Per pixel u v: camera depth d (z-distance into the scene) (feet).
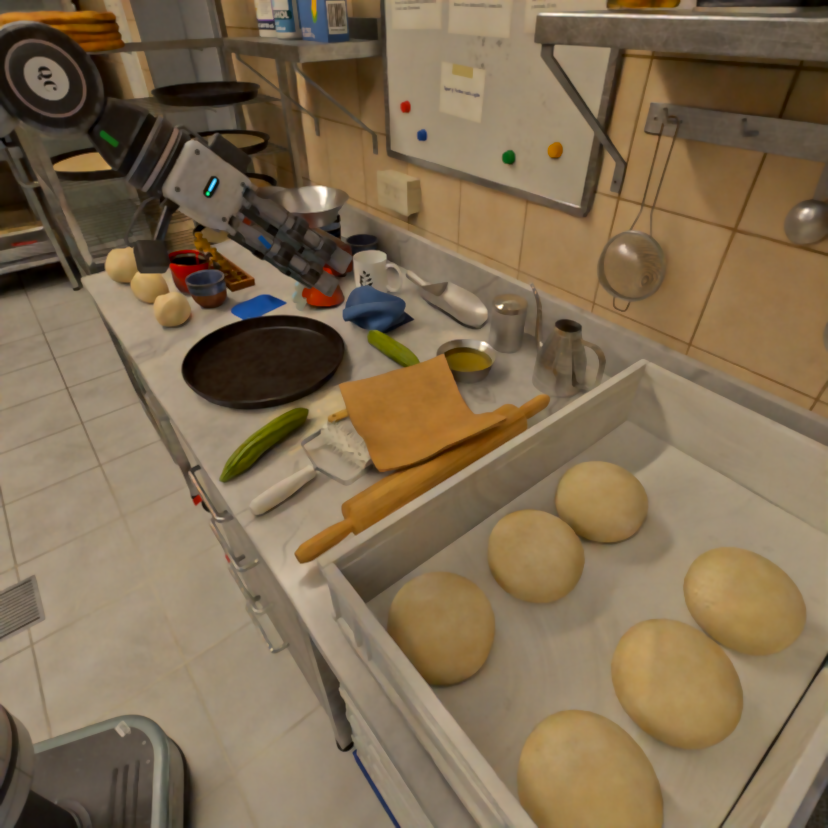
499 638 1.880
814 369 2.408
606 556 2.148
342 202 4.155
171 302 3.667
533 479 2.444
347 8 3.936
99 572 5.536
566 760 1.372
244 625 5.056
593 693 1.729
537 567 1.861
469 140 3.473
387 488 2.254
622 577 2.070
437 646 1.637
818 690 1.598
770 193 2.263
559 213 3.173
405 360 3.191
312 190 4.330
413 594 1.767
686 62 2.313
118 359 8.814
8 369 8.617
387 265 3.944
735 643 1.753
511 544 1.927
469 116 3.386
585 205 2.965
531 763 1.410
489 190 3.548
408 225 4.452
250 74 5.582
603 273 2.829
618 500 2.082
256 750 4.208
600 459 2.596
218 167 1.416
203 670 4.715
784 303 2.395
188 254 4.180
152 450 7.024
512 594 1.946
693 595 1.856
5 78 1.155
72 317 10.004
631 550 2.170
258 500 2.356
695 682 1.519
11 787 2.408
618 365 3.129
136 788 3.461
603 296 3.165
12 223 11.417
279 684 4.611
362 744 3.373
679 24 1.617
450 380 3.083
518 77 2.985
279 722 4.369
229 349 3.518
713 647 1.619
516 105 3.072
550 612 1.957
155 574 5.508
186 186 1.391
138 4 7.537
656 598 1.997
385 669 1.696
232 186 1.451
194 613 5.153
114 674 4.696
